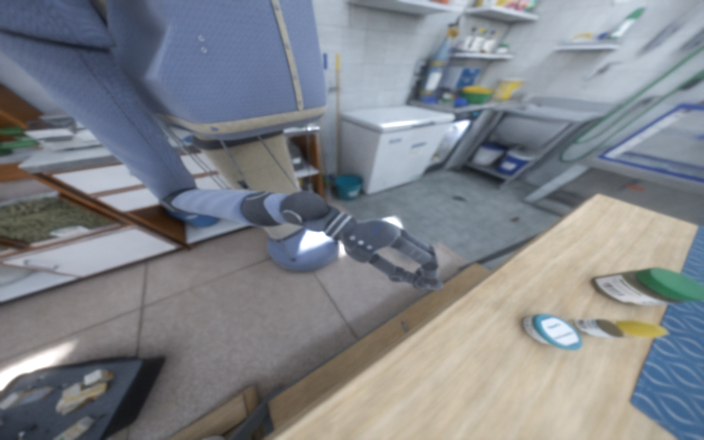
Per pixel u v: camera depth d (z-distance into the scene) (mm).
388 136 1278
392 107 1660
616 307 312
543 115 1450
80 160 648
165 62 261
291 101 402
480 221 1597
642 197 1554
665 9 1129
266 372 805
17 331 907
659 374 244
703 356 260
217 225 1372
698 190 1082
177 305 1015
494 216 1653
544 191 1677
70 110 280
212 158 580
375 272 1196
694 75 1159
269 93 359
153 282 1116
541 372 244
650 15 1171
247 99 340
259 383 777
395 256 1298
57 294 1050
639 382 238
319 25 1038
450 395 226
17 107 728
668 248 417
